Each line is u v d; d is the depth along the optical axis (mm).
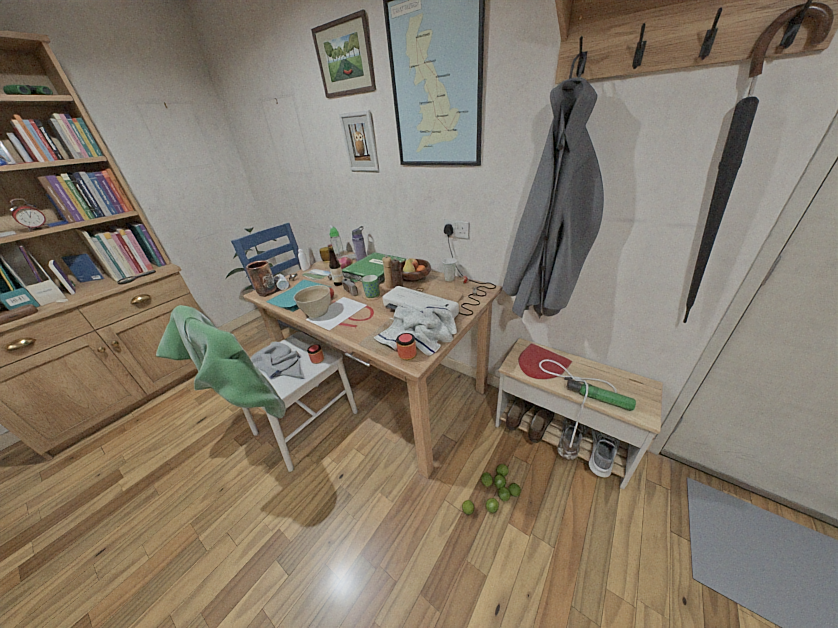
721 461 1318
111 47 1728
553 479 1408
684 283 1094
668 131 934
